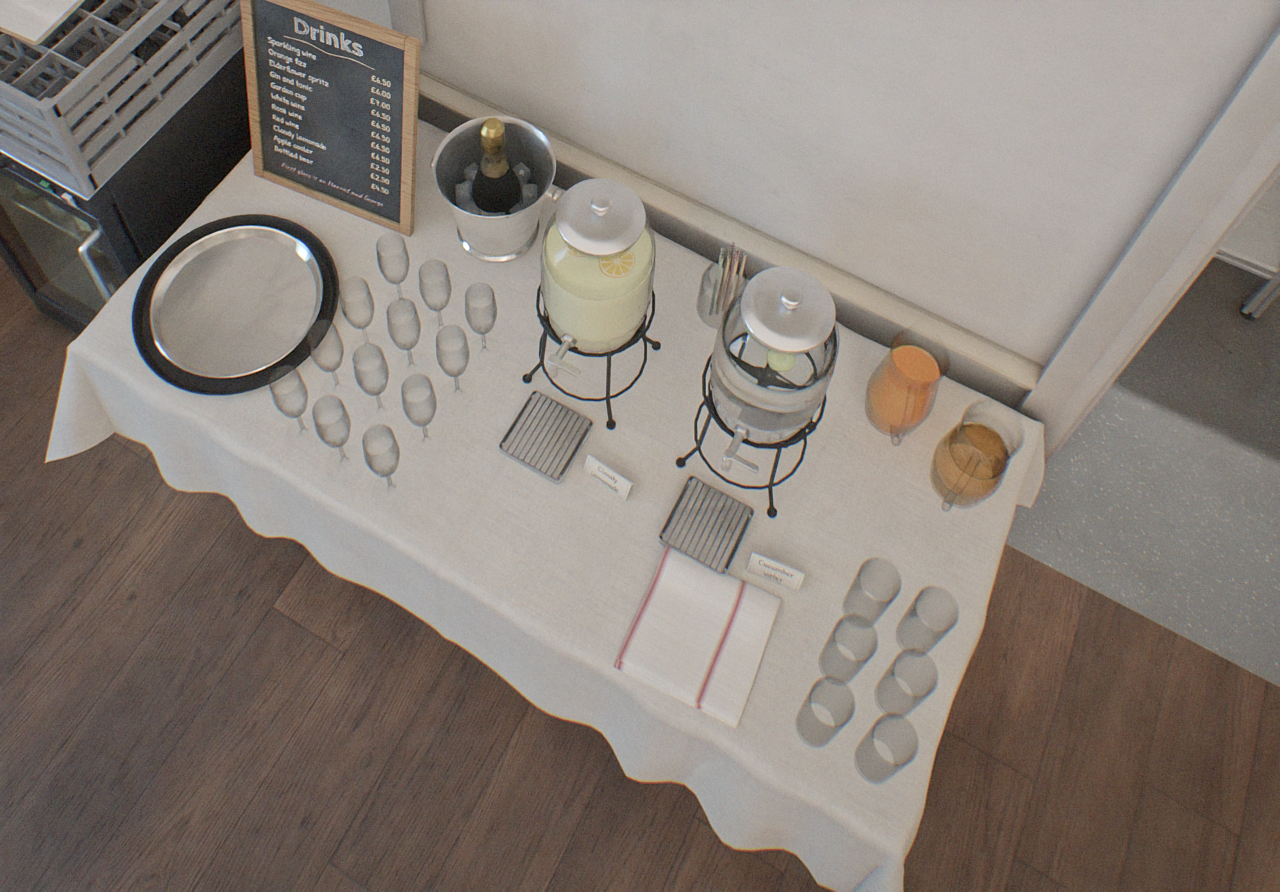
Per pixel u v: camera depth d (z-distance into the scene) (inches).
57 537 104.04
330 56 83.08
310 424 80.72
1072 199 69.81
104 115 83.09
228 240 89.02
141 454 108.98
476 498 78.00
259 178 93.12
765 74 75.81
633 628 73.16
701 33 76.20
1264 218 119.77
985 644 101.65
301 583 102.47
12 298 118.35
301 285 86.91
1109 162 66.45
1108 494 110.39
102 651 98.44
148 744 94.32
